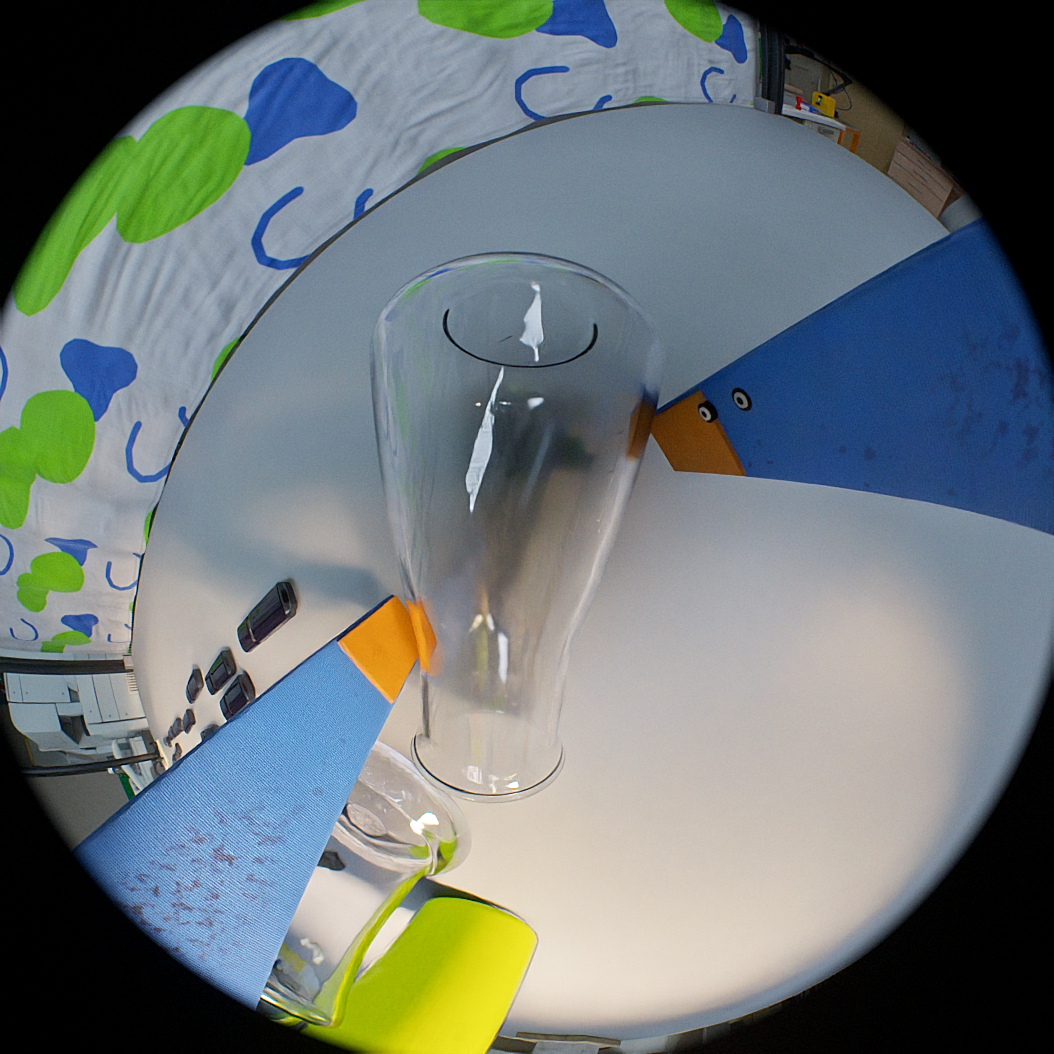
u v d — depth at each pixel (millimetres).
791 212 78
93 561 186
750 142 87
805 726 62
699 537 84
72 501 121
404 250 145
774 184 81
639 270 100
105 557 210
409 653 69
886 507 62
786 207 79
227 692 132
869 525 64
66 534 116
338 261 170
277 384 159
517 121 148
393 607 76
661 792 73
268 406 158
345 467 125
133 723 295
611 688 85
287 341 166
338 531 121
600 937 58
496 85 97
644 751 78
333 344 145
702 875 58
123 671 304
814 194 71
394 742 102
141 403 164
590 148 124
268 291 198
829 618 66
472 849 86
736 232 89
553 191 122
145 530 256
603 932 59
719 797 66
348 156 122
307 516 129
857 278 66
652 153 109
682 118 109
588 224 110
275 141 69
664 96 113
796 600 72
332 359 142
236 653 141
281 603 117
